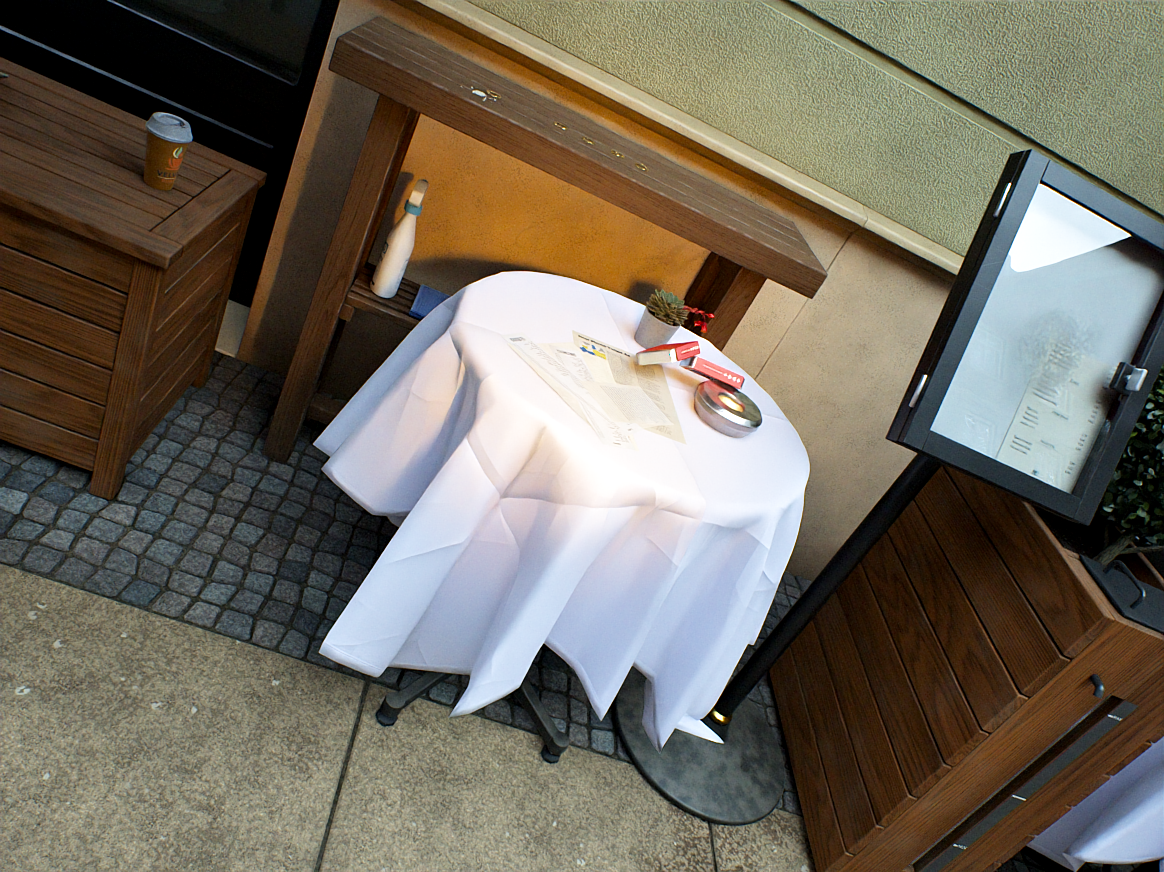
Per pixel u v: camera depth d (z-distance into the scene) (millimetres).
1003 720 1406
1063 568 1387
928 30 1810
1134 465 1367
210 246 1653
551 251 2051
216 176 1684
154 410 1726
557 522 1122
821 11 1793
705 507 1125
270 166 2198
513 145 1540
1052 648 1348
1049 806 1531
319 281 1724
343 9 1771
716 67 1854
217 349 2196
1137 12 1786
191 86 2093
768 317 2140
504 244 2042
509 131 1527
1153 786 1510
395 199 1985
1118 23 1798
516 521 1218
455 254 2056
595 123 1830
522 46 1767
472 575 1303
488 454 1130
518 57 1795
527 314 1361
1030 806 1531
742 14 1797
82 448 1593
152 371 1600
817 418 2296
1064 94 1877
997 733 1424
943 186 1989
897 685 1654
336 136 1909
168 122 1487
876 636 1770
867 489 2421
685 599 1306
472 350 1184
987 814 1545
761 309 2128
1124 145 1934
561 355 1294
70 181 1420
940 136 1928
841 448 2347
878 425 2307
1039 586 1419
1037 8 1785
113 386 1514
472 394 1195
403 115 1551
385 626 1242
